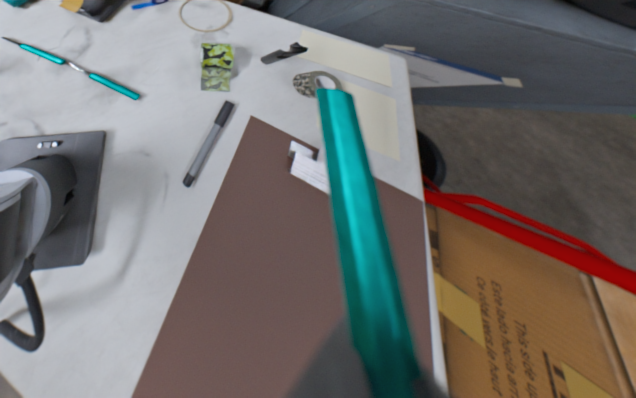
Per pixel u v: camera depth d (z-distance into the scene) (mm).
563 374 218
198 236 230
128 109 315
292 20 671
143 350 185
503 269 283
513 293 267
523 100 426
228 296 203
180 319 194
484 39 331
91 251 222
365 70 360
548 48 300
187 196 252
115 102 322
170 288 207
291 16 705
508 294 269
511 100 442
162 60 369
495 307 271
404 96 334
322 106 81
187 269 214
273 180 261
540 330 240
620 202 730
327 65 365
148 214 241
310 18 541
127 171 267
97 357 182
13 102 319
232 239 228
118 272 213
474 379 255
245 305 200
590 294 230
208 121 306
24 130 295
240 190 254
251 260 218
